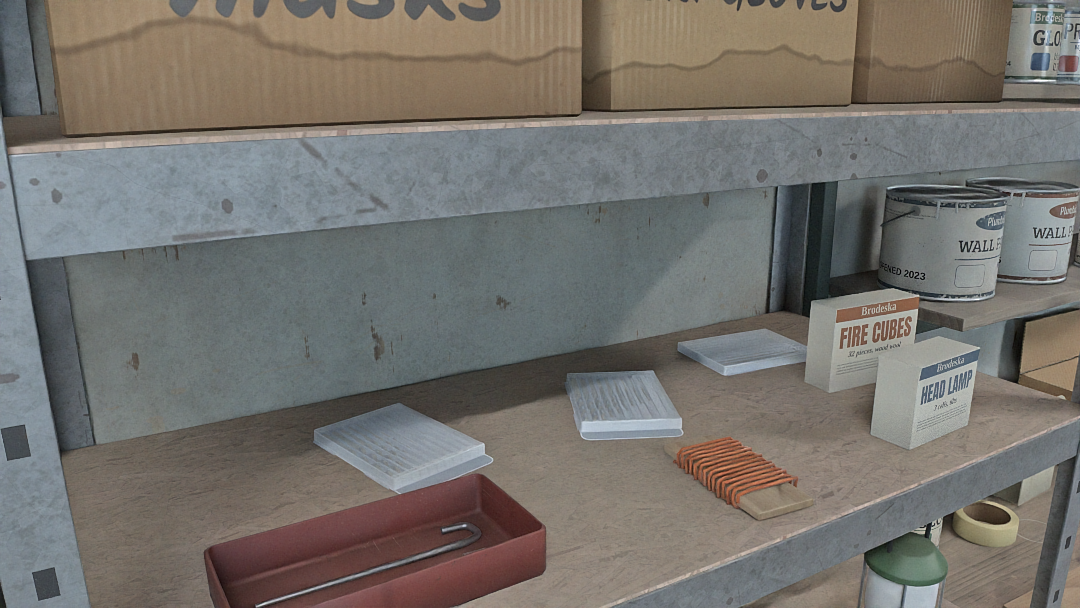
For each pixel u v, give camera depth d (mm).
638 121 498
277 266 902
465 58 468
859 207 1362
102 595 588
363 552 640
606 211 1106
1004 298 1219
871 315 962
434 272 999
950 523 1421
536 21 484
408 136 425
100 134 392
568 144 474
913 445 813
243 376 911
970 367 842
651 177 509
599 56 580
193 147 374
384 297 974
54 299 792
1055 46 1146
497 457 810
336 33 431
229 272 877
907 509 745
